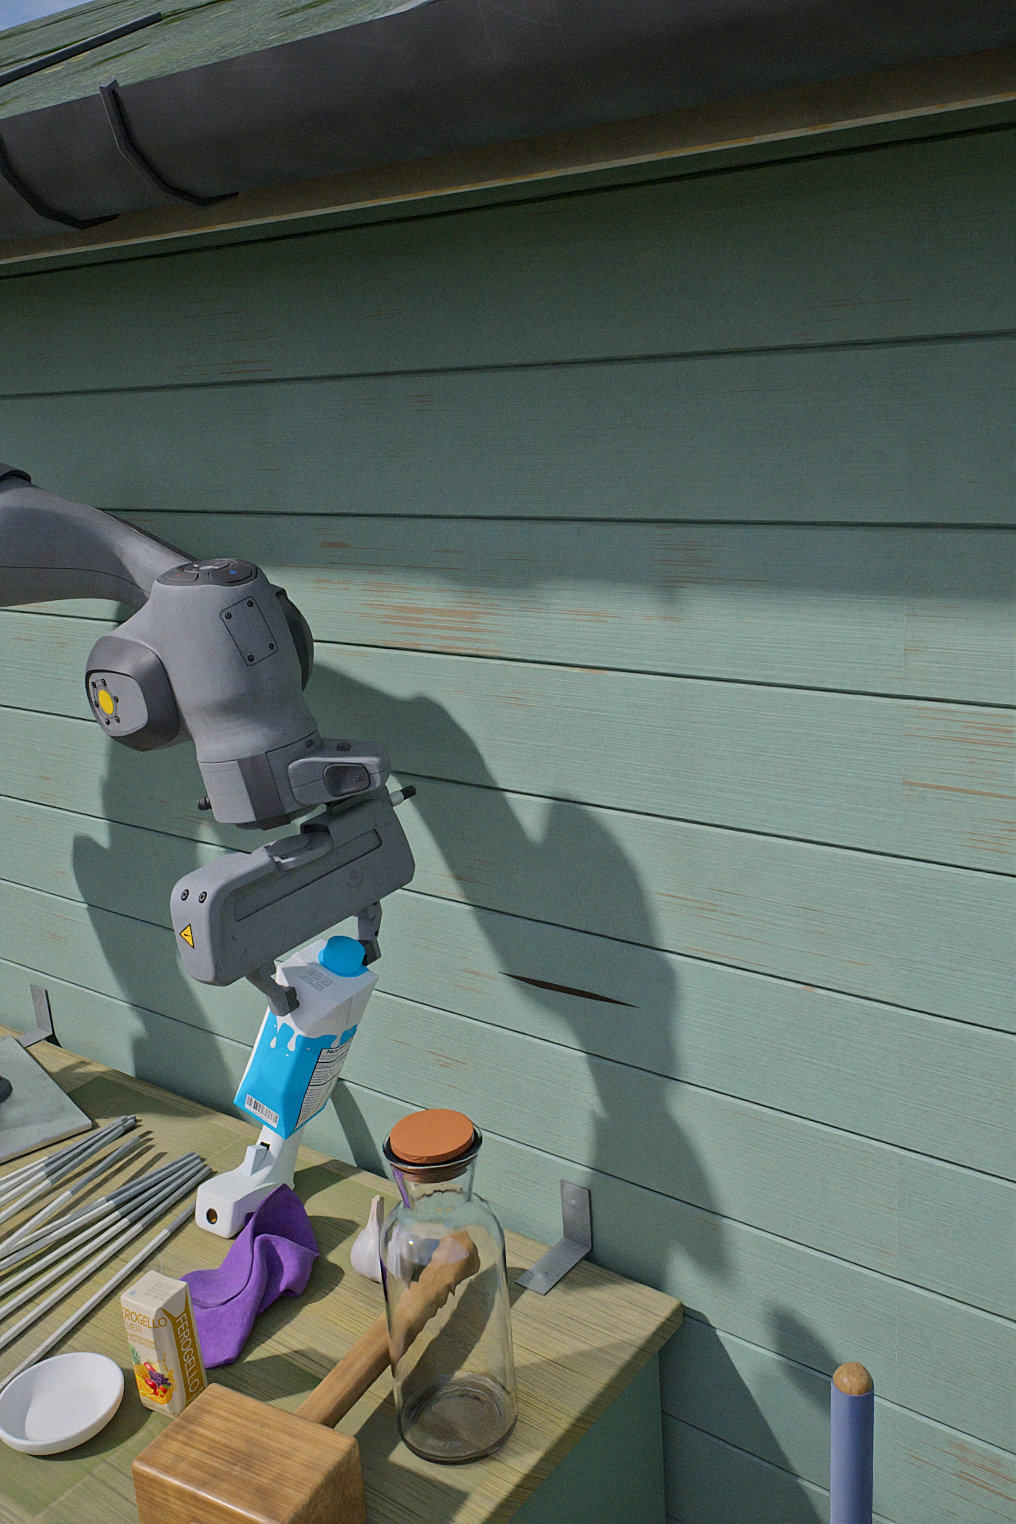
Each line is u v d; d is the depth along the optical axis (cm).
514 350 101.1
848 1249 104.8
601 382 97.4
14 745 156.6
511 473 104.3
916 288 82.5
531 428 102.0
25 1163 141.4
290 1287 116.4
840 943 97.9
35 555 109.9
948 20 55.2
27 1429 105.0
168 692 96.3
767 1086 105.2
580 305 96.7
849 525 89.6
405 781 120.1
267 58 73.2
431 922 122.9
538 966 116.4
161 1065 156.1
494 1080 123.5
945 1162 97.9
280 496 119.9
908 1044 96.8
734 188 87.7
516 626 107.9
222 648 93.1
